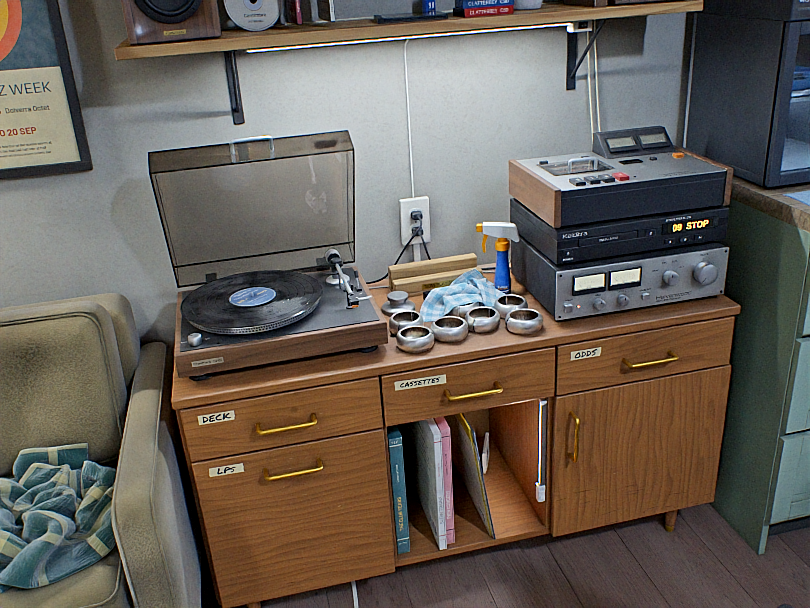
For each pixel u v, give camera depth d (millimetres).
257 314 1558
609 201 1587
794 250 1622
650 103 1959
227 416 1509
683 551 1942
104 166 1712
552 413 1718
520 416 1910
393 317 1701
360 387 1554
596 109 1931
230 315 1561
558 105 1903
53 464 1570
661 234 1648
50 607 1335
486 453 2052
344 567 1726
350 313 1605
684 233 1661
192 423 1498
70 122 1654
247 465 1563
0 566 1395
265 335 1533
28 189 1693
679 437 1808
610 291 1653
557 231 1594
